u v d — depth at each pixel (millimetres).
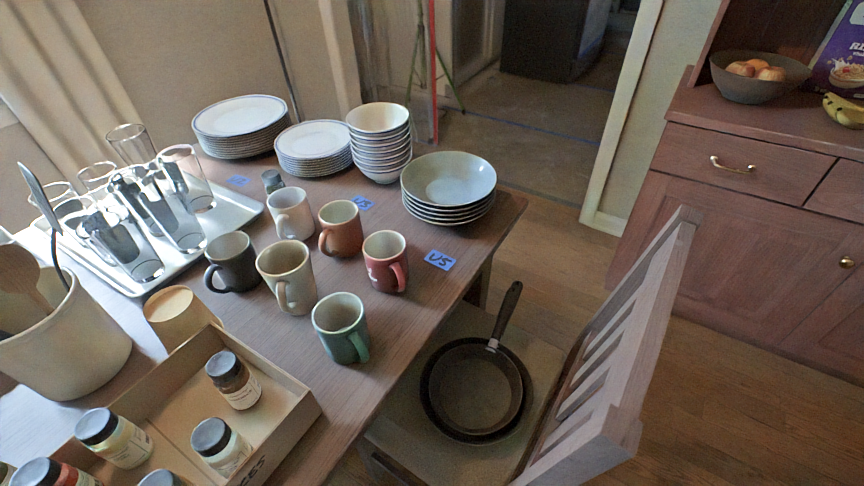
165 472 443
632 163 1727
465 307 1102
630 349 465
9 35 1379
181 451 560
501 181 2328
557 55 3155
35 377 568
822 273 1169
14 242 844
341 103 2446
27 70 1461
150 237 904
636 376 413
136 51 1788
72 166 1633
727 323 1443
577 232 1989
